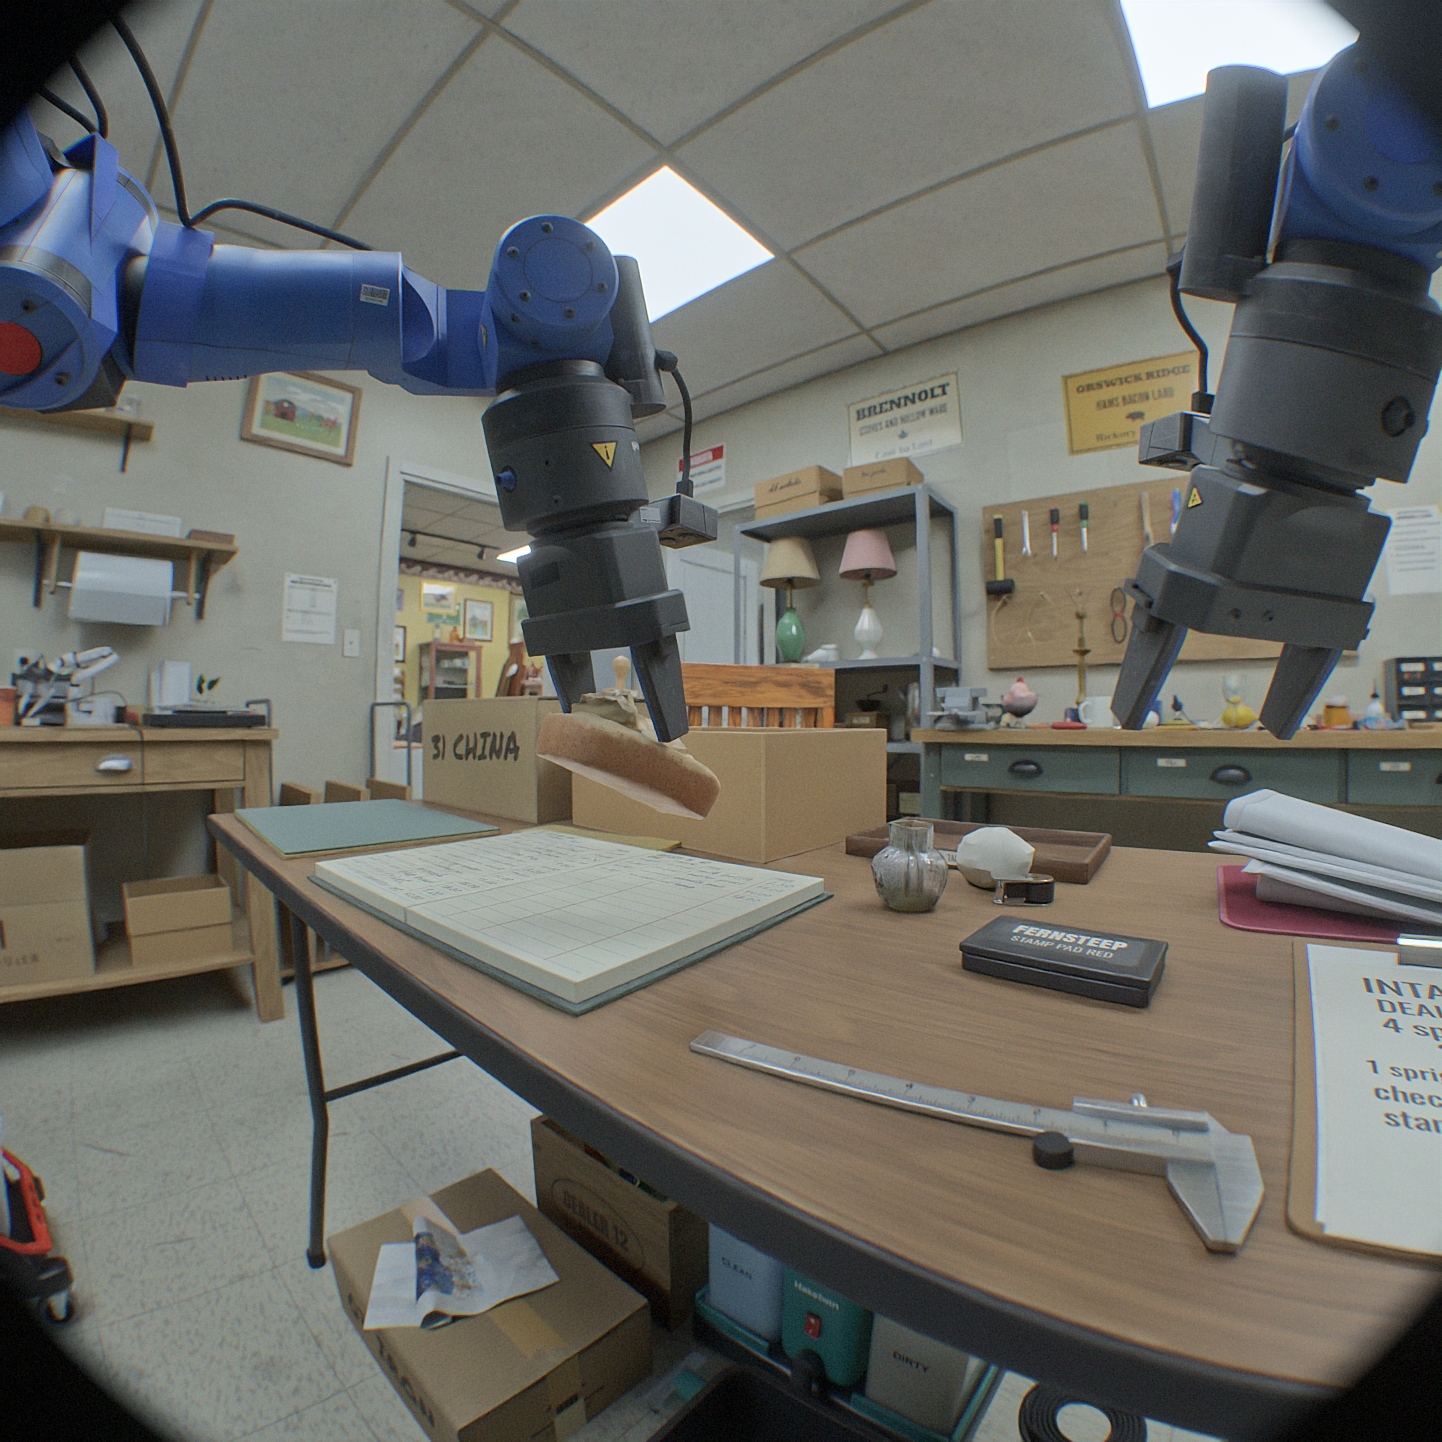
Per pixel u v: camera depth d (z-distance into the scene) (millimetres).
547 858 613
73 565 1741
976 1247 155
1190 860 614
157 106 180
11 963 1179
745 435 3241
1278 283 183
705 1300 786
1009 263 2035
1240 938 379
